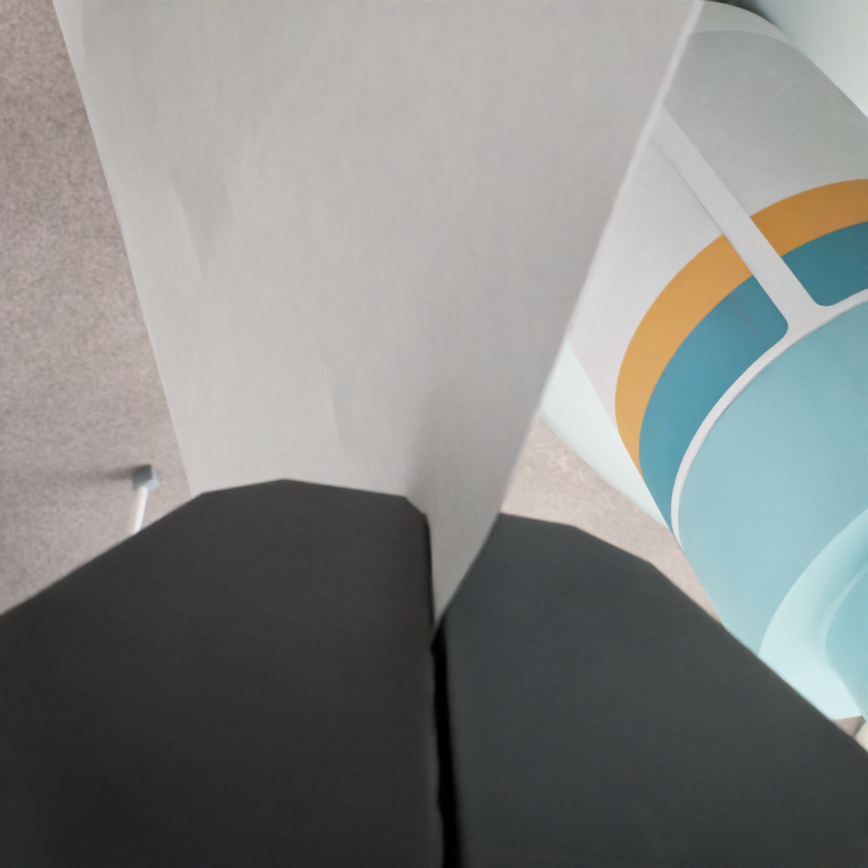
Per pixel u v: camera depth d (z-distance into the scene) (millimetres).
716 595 197
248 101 107
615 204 51
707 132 220
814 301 190
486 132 65
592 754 57
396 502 81
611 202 51
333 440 99
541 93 58
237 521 72
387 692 58
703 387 196
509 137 62
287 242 103
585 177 53
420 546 75
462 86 69
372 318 89
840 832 56
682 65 234
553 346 56
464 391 69
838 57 288
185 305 135
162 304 151
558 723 59
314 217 98
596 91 53
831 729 67
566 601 74
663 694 66
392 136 81
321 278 98
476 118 67
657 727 62
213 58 112
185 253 130
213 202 118
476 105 67
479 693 60
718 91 227
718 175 212
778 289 194
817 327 188
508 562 77
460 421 69
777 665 191
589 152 53
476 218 67
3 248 1092
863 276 191
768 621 180
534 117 59
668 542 1979
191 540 67
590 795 54
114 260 1165
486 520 63
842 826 57
